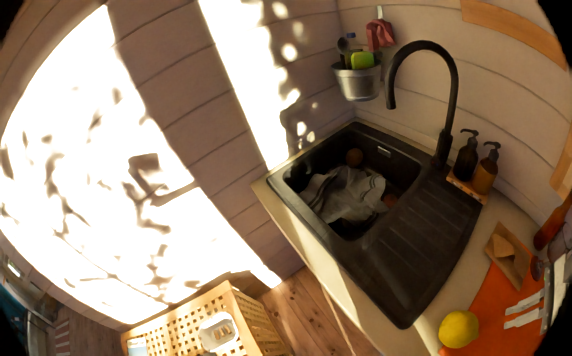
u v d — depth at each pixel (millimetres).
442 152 412
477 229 288
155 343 605
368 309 293
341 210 667
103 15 205
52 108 219
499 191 304
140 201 504
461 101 342
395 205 435
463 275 242
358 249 391
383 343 231
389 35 392
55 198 301
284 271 1171
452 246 299
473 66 251
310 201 696
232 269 888
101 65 275
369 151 710
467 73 280
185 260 705
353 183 712
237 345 586
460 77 307
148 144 447
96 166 374
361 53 450
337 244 418
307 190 726
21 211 184
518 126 188
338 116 769
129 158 429
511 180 254
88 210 396
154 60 355
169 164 508
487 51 187
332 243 424
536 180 156
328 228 457
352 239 573
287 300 1119
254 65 500
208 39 400
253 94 545
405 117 573
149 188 502
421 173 471
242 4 386
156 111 421
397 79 514
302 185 740
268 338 767
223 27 401
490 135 292
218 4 358
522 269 129
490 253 222
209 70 445
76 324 993
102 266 487
